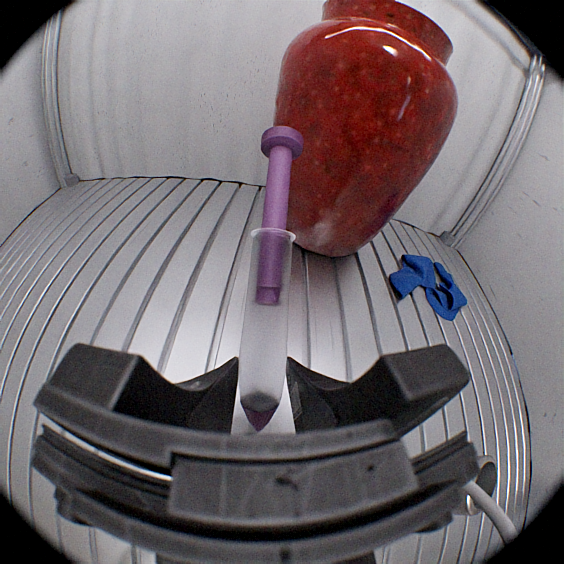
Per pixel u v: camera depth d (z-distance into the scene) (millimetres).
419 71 88
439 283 362
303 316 273
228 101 328
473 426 166
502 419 165
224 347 213
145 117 329
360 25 76
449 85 93
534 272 234
